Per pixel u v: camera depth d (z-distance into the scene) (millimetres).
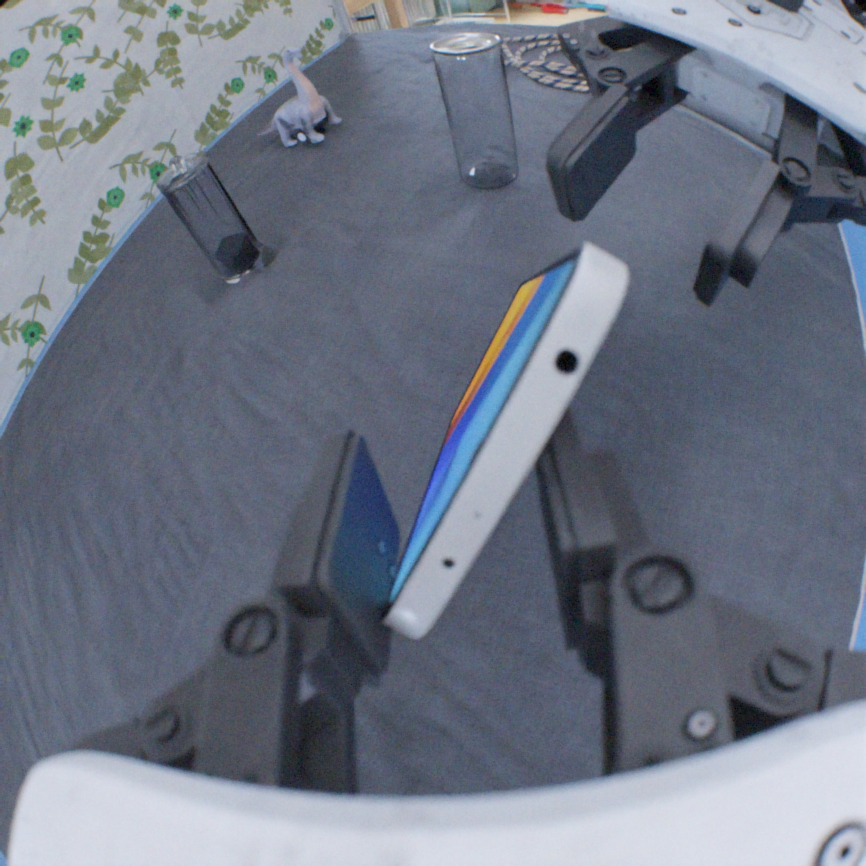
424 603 79
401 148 478
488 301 355
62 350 473
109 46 369
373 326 367
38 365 478
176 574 311
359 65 650
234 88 614
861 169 87
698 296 119
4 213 363
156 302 453
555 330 65
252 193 503
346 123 538
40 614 321
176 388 388
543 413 68
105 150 465
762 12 78
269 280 409
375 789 228
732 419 278
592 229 369
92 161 455
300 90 460
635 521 69
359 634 73
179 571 312
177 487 343
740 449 269
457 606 268
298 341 377
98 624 306
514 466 71
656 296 329
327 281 400
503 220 392
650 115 128
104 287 504
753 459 264
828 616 209
